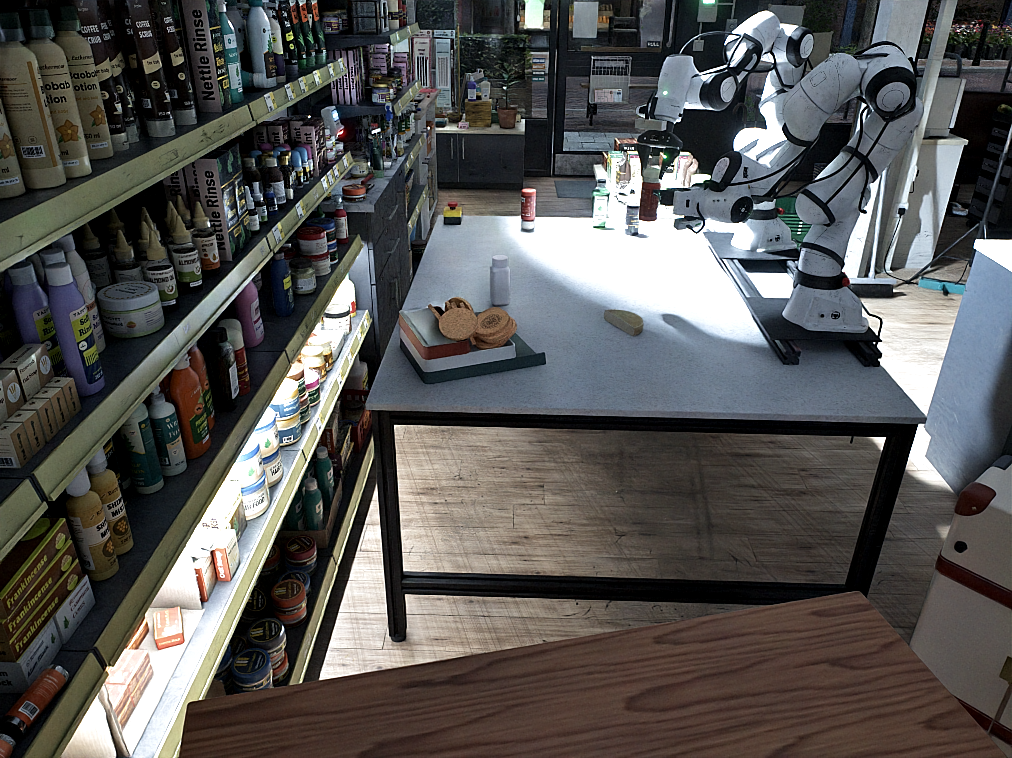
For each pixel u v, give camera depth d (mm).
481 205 6268
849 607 1197
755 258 2654
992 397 2649
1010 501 1547
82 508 1192
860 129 1869
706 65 6679
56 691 1049
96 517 1212
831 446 3142
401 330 2063
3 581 1018
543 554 2542
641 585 2098
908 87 1721
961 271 5009
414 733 991
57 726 1034
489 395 1875
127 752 1308
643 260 2759
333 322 2788
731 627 1157
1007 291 2580
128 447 1415
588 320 2282
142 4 1343
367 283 3040
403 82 4265
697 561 2520
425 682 1062
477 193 6599
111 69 1273
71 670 1099
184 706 1413
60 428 1094
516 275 2609
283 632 1876
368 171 3273
